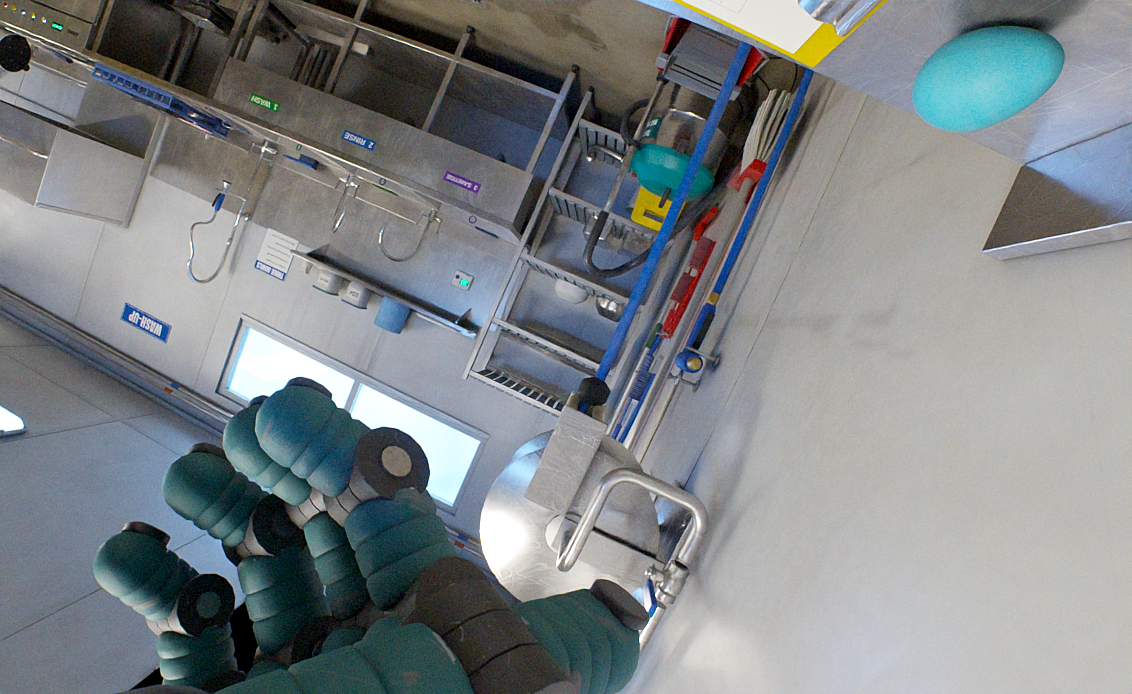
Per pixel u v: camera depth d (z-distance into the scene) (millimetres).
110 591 89
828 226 846
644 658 790
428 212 3317
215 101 2714
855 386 548
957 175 515
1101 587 230
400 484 85
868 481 453
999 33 268
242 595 2325
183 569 97
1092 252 315
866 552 412
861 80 388
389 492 83
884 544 395
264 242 3489
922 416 418
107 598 1965
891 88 381
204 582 99
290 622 96
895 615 351
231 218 3516
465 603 60
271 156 3425
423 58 2708
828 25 345
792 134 1461
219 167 3499
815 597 451
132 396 3577
